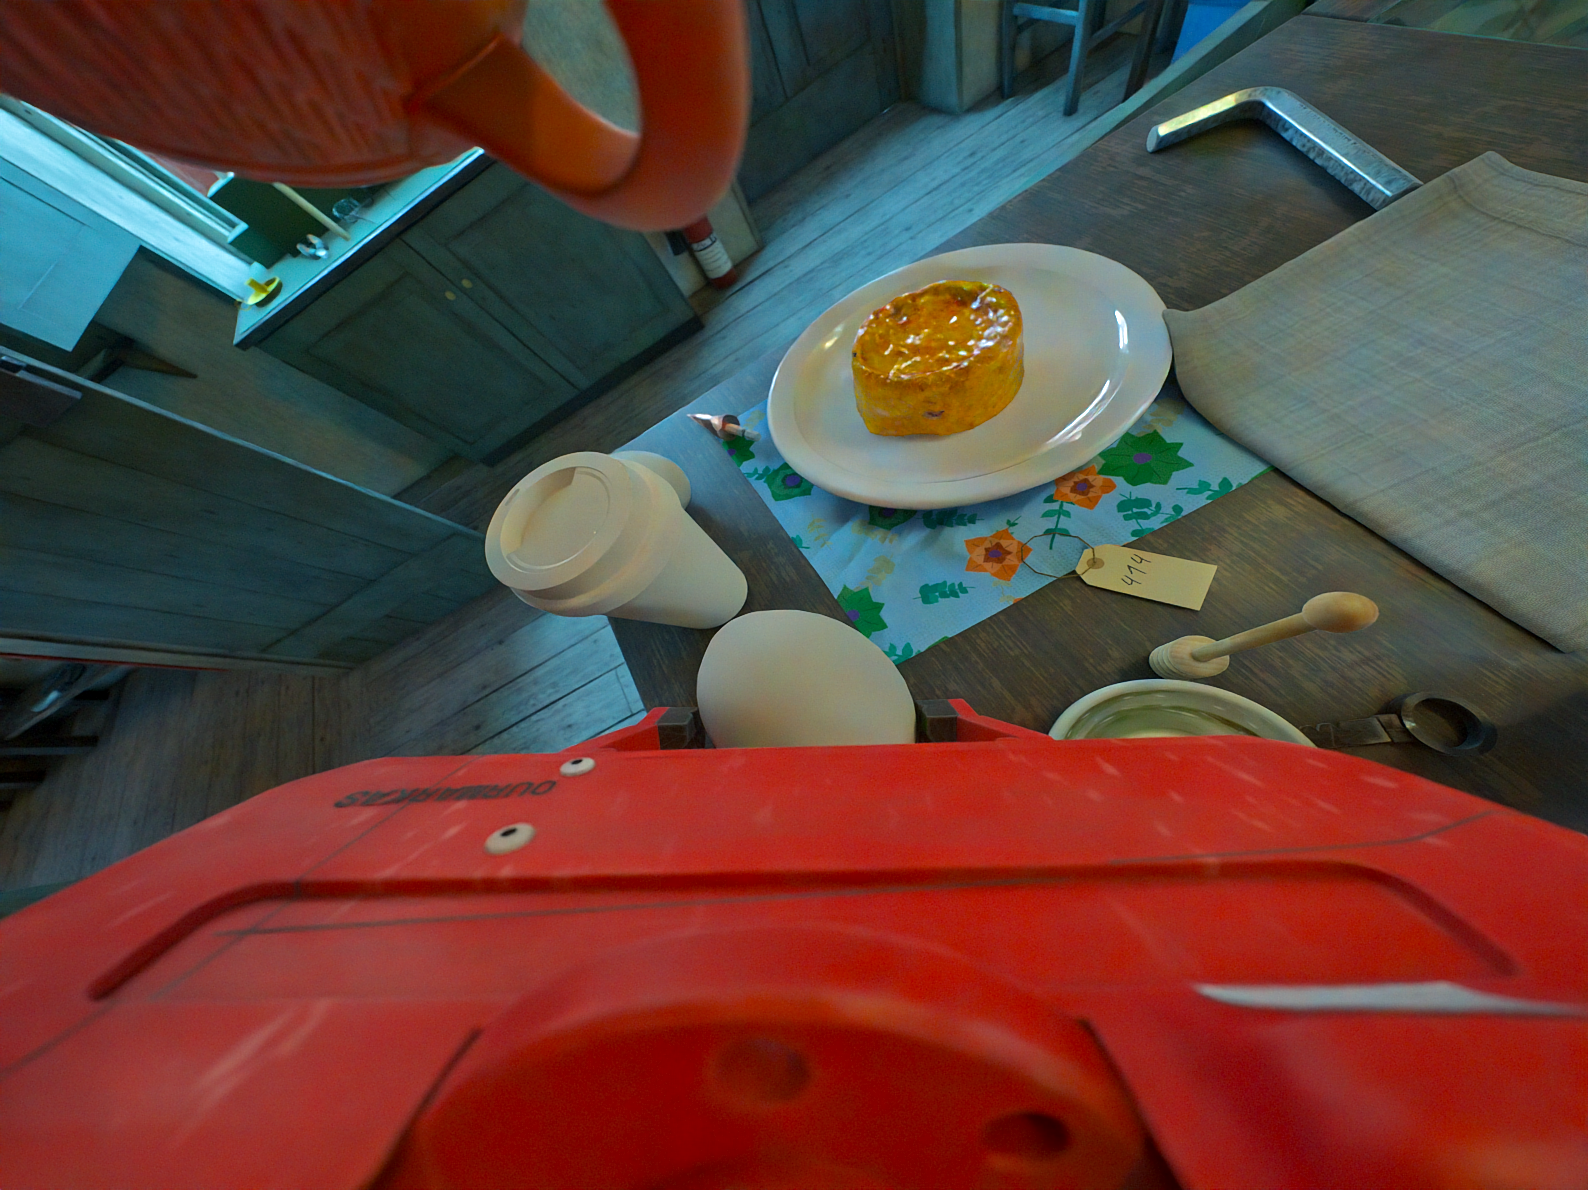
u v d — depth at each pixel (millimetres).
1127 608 221
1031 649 228
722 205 1759
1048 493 252
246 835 68
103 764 2211
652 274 1593
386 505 1252
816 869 57
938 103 1853
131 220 1272
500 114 51
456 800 76
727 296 1900
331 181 60
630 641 312
